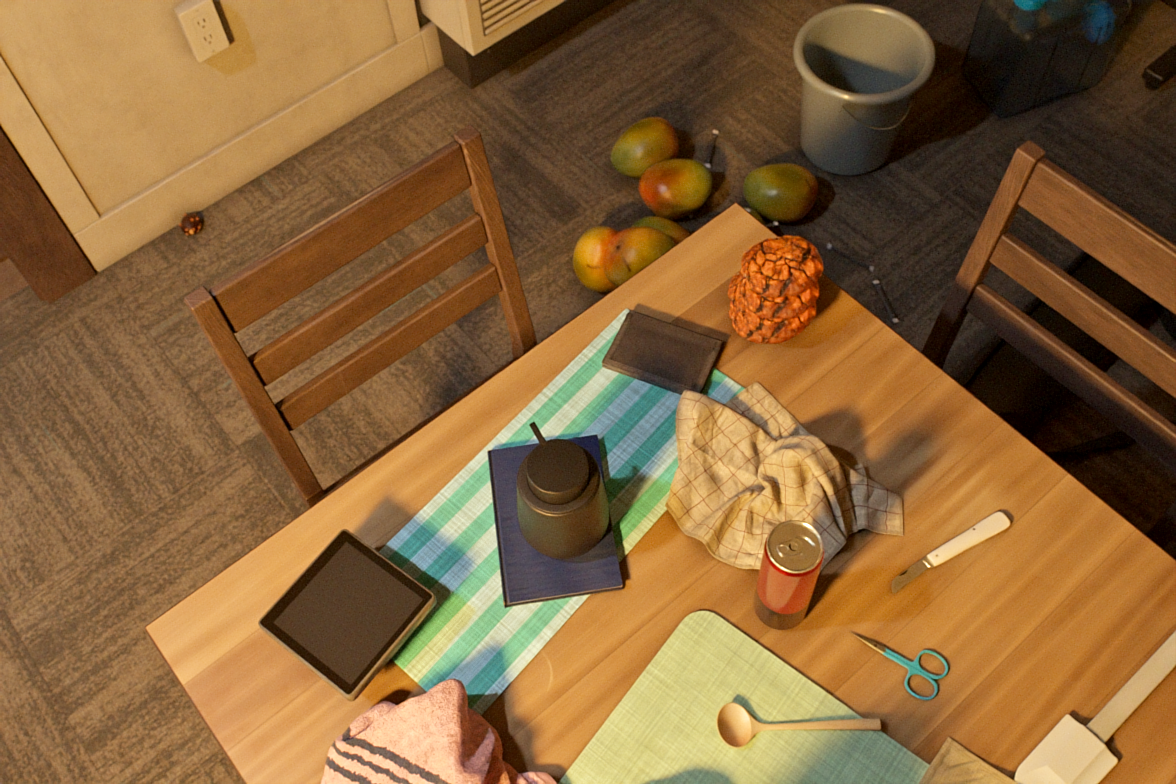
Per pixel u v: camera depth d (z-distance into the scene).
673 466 1.314
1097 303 1.424
